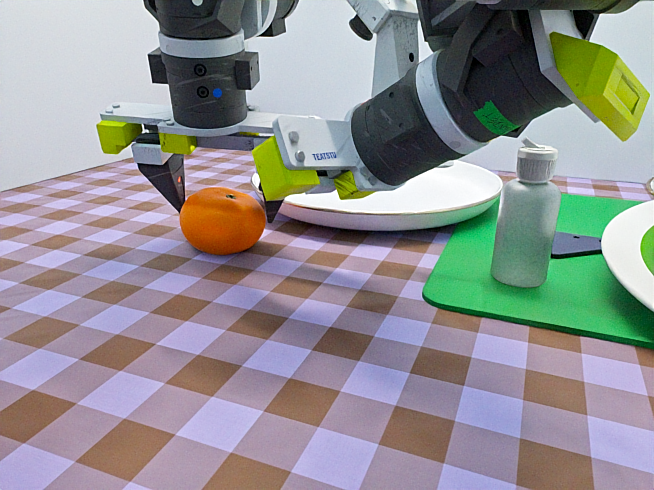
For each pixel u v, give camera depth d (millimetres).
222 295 363
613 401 261
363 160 302
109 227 491
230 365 285
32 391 263
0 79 580
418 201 551
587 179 683
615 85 210
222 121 370
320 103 788
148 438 233
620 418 249
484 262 412
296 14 756
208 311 341
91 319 331
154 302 353
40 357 291
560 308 342
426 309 347
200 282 382
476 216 521
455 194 577
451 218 466
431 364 288
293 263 417
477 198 558
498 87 244
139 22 757
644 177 662
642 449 231
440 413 250
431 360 292
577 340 313
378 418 246
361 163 301
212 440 232
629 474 217
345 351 299
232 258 425
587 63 208
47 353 295
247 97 830
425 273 401
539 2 195
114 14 713
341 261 421
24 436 234
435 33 271
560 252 422
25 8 595
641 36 615
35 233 474
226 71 355
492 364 289
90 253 432
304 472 215
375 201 551
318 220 469
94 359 290
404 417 247
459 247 442
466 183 612
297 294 366
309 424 242
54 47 635
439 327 325
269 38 784
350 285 380
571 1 194
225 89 360
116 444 230
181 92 359
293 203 471
